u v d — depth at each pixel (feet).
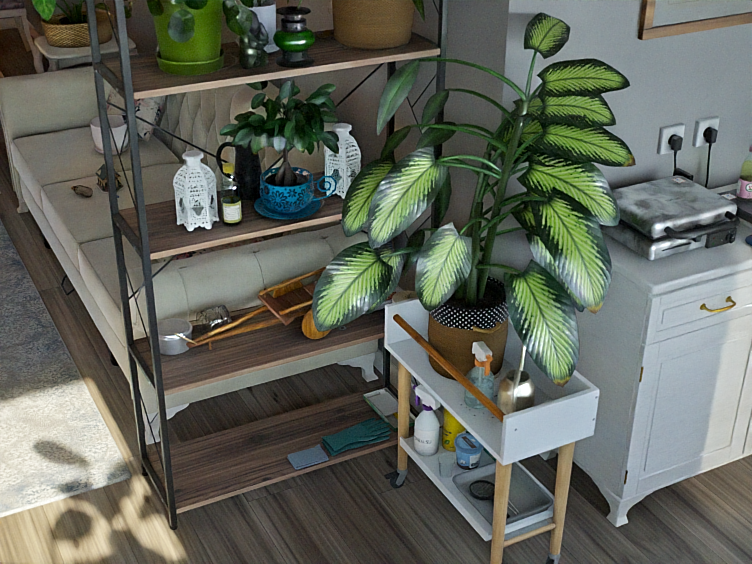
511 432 8.867
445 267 9.111
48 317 14.283
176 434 12.092
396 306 10.419
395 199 9.041
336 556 10.394
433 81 10.638
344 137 10.151
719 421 10.874
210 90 14.659
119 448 11.858
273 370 12.337
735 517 10.953
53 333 13.925
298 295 10.938
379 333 10.870
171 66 8.938
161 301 10.808
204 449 11.455
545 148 9.237
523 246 10.512
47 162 15.344
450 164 9.380
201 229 9.684
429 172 9.184
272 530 10.710
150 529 10.709
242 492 10.917
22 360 13.353
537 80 9.709
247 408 12.546
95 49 9.231
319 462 11.258
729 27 10.544
